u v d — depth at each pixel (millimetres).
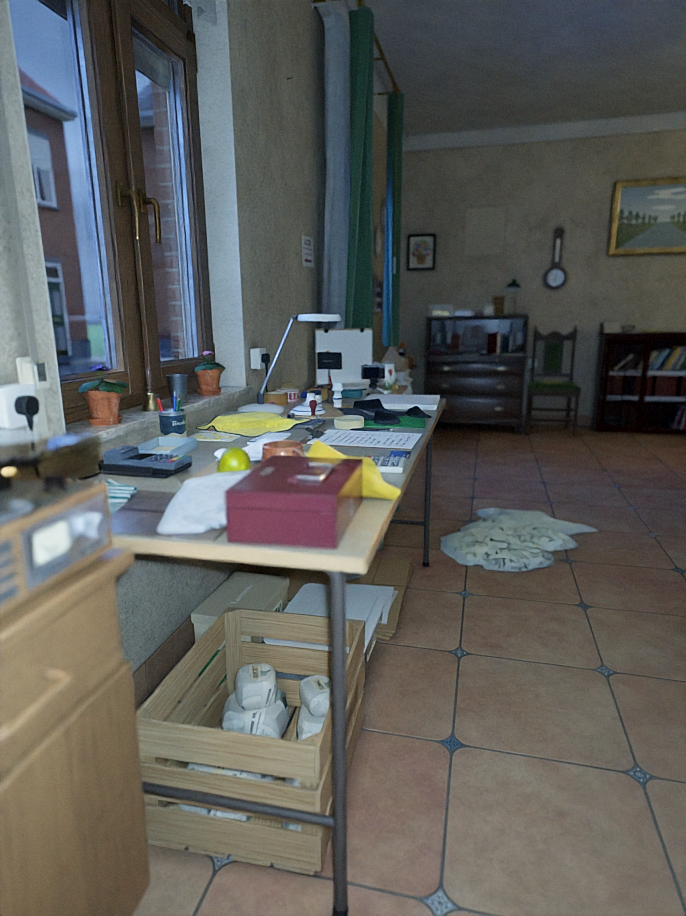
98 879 859
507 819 1373
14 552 666
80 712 795
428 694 1812
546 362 5800
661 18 3534
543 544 2904
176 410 1730
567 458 4715
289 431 1893
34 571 700
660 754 1574
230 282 2347
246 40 2294
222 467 1310
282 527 947
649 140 5307
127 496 1184
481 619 2250
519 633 2152
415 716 1714
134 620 1728
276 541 954
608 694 1813
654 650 2047
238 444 1708
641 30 3672
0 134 1162
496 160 5611
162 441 1678
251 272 2439
